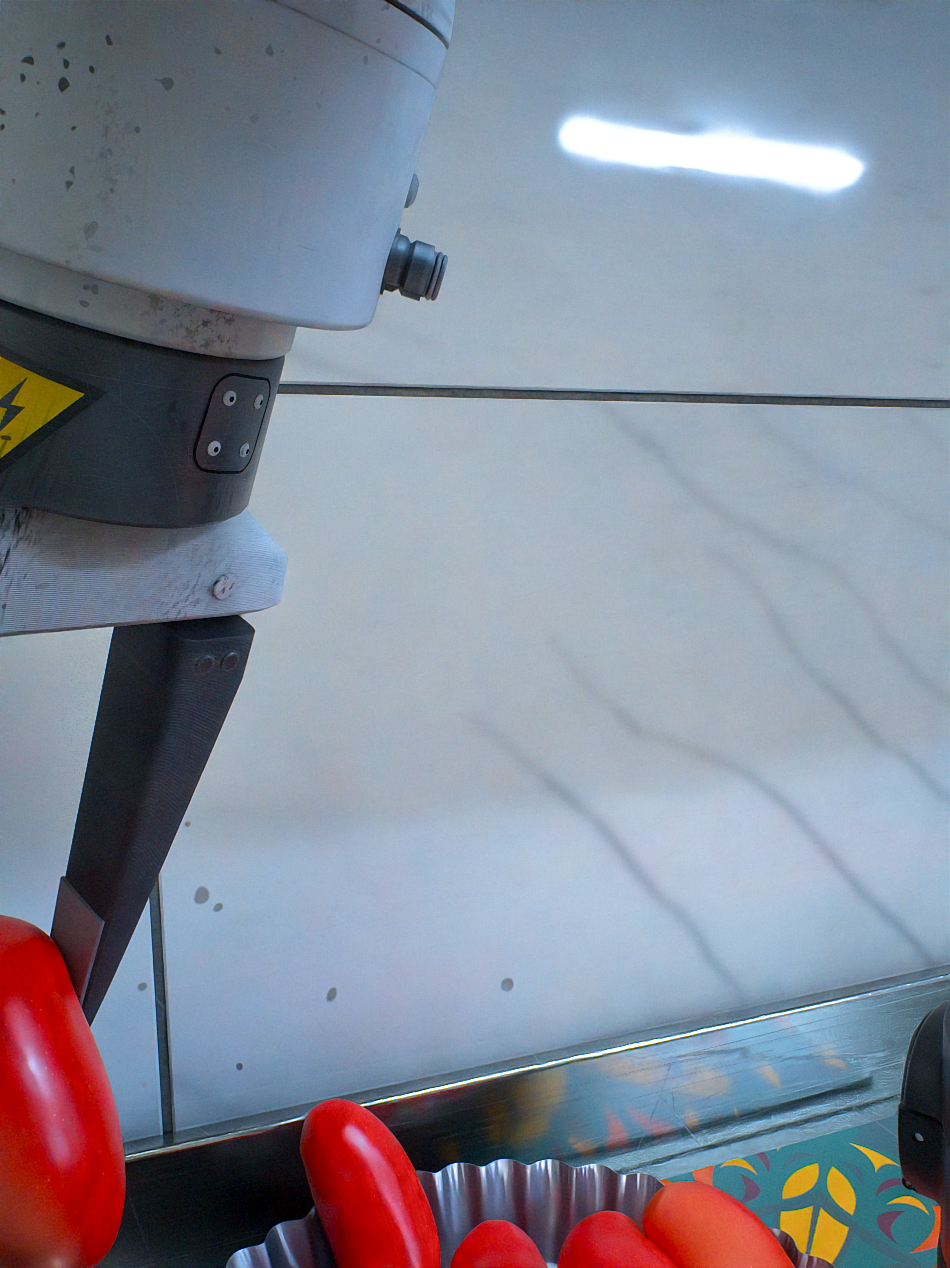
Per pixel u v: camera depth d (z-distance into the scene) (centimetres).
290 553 42.0
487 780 45.9
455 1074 45.8
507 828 46.4
